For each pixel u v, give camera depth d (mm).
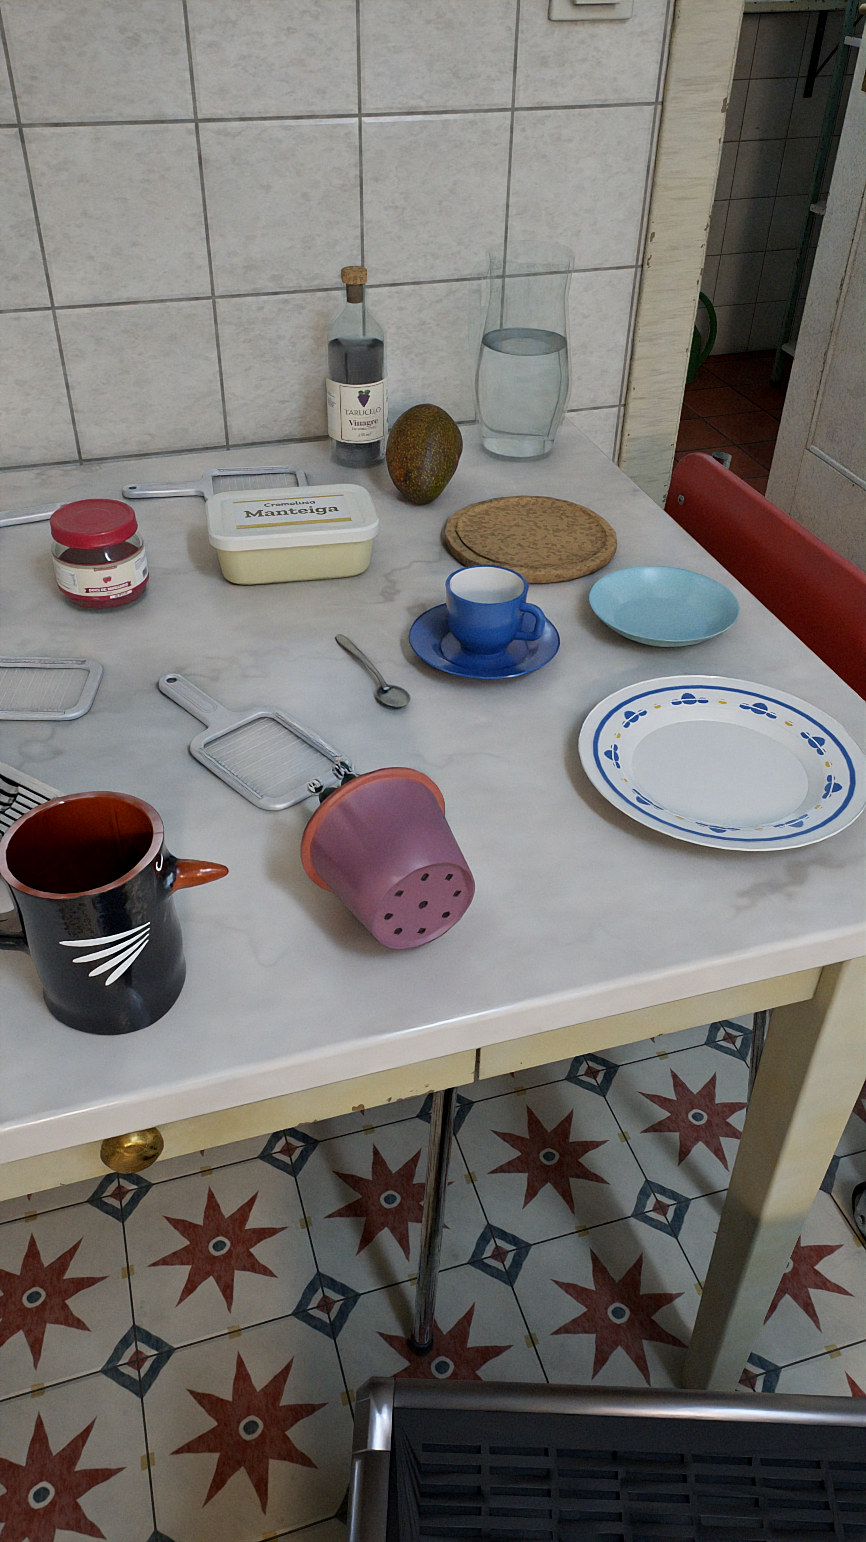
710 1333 1118
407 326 1220
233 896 692
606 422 1356
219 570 1005
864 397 2391
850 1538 690
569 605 968
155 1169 1407
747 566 1051
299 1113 722
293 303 1173
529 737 822
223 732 813
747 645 922
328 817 640
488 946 663
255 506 993
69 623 932
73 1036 609
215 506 988
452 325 1234
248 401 1217
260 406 1224
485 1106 1484
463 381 1274
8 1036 608
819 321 2479
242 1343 1246
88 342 1137
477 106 1117
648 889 702
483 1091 1502
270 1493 1136
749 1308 1069
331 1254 1326
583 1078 1520
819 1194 1396
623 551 1044
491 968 650
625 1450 724
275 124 1075
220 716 824
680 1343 1254
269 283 1155
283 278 1156
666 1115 1478
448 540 1034
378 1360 1234
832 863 723
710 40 1134
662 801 760
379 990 636
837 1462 725
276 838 733
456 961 654
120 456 1212
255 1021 618
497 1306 1282
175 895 692
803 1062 850
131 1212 1363
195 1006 626
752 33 3202
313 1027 616
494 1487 710
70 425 1178
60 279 1098
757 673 891
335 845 633
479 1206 1375
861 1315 1282
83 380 1157
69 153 1041
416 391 1265
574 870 714
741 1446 727
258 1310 1274
